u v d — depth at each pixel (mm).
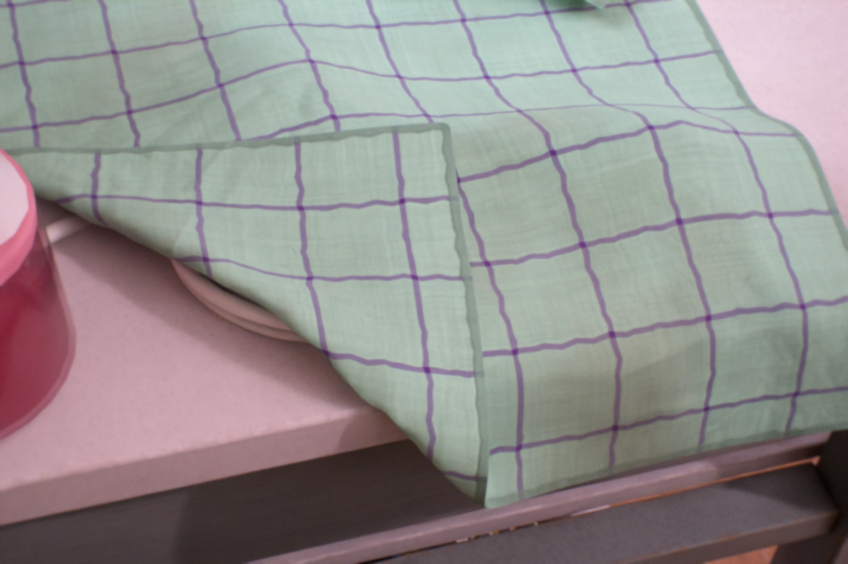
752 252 650
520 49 740
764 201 661
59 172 648
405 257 630
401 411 594
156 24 734
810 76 745
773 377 653
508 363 616
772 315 642
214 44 722
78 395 597
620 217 650
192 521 681
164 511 669
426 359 604
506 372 615
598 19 758
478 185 657
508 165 659
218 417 595
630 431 643
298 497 692
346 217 645
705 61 745
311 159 661
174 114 690
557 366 620
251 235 632
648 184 653
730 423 660
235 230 633
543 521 1113
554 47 743
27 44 720
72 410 592
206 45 723
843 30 769
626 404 634
